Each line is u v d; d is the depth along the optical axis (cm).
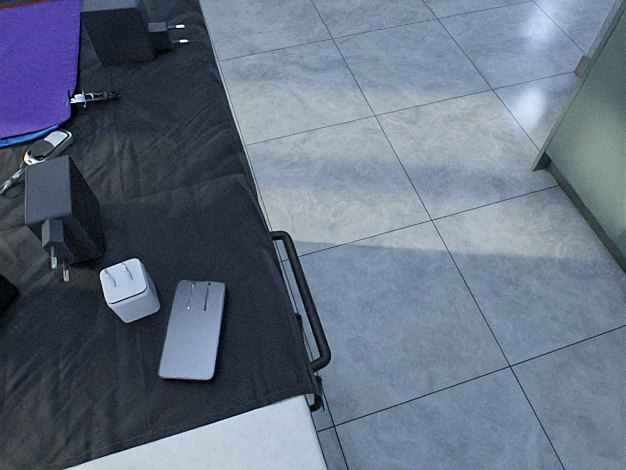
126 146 46.6
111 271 34.9
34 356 35.1
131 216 42.0
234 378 34.2
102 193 43.4
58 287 38.2
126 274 34.7
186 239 40.7
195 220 41.7
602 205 136.4
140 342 35.7
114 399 33.4
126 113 49.1
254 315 36.7
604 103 126.2
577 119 137.2
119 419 32.7
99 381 34.1
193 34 56.2
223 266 39.2
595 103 129.2
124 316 35.5
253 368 34.6
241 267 39.0
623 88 119.1
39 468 30.9
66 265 34.7
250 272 38.7
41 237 35.2
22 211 42.3
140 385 33.9
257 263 39.1
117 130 47.8
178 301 36.2
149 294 34.8
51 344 35.6
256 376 34.2
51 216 34.0
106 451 31.5
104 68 53.1
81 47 55.3
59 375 34.3
